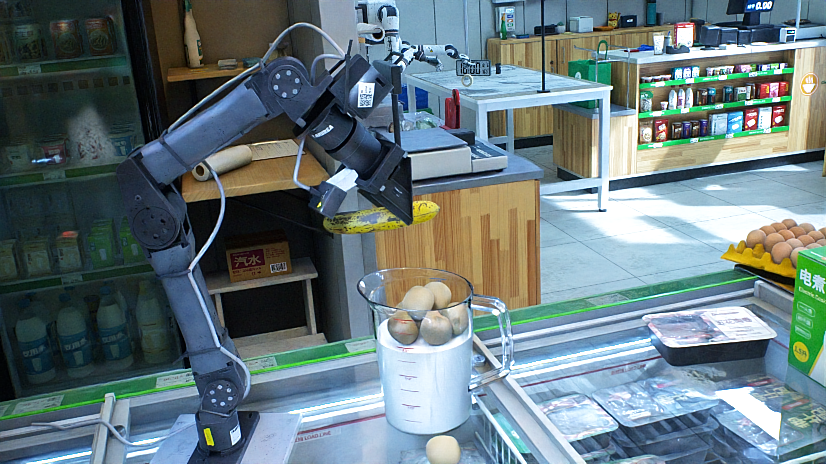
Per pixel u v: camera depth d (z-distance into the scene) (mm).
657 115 5198
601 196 4839
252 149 2877
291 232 3167
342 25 2244
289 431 1184
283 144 2929
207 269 3115
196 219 3043
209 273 2854
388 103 3510
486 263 2660
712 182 5363
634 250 4194
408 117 3740
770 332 1371
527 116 6635
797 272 1294
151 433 1327
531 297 2751
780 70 5369
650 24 6958
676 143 5306
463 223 2591
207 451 1117
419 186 2505
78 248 2364
